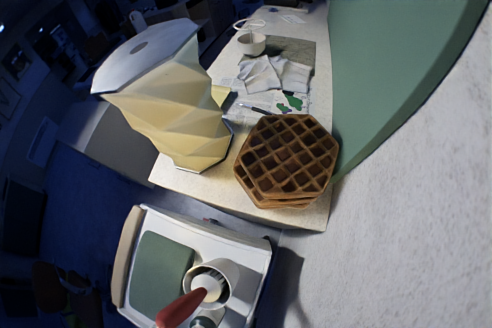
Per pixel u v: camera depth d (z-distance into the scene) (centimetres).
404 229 10.3
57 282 47.9
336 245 24.1
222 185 36.4
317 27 62.7
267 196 28.0
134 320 26.2
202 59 198.3
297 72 46.9
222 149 37.6
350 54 28.4
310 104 43.1
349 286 15.2
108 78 13.8
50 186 146.0
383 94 15.1
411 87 9.7
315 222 31.9
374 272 12.1
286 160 30.0
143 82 14.7
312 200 28.6
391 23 11.1
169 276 30.0
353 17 24.7
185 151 28.8
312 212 32.7
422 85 8.5
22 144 93.2
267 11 73.4
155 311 26.5
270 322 45.6
